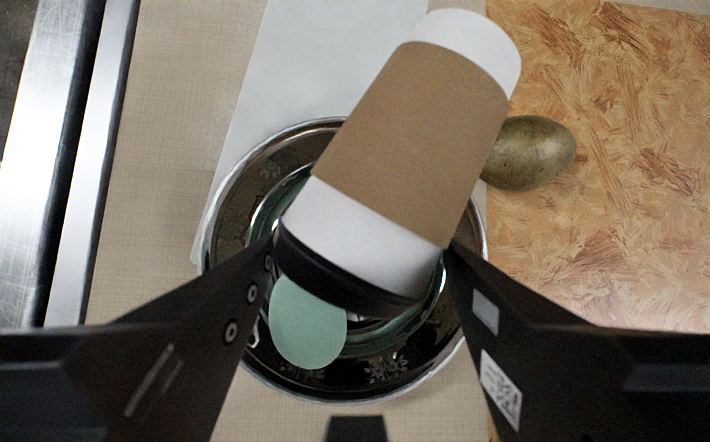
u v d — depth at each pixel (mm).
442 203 101
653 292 327
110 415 54
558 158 267
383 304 103
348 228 97
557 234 325
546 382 70
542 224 325
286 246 107
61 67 284
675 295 329
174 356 70
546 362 69
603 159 343
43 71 282
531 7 361
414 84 98
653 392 51
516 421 81
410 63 101
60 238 280
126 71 306
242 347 102
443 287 279
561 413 66
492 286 90
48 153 273
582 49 360
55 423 52
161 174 295
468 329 106
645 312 323
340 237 97
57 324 264
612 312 320
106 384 53
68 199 280
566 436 64
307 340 217
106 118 292
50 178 270
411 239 100
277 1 330
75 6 293
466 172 104
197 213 294
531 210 326
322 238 98
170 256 286
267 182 275
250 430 273
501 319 86
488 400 96
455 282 114
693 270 335
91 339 50
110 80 297
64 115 279
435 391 292
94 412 51
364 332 288
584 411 59
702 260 338
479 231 281
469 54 98
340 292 99
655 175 347
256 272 107
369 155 98
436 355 264
